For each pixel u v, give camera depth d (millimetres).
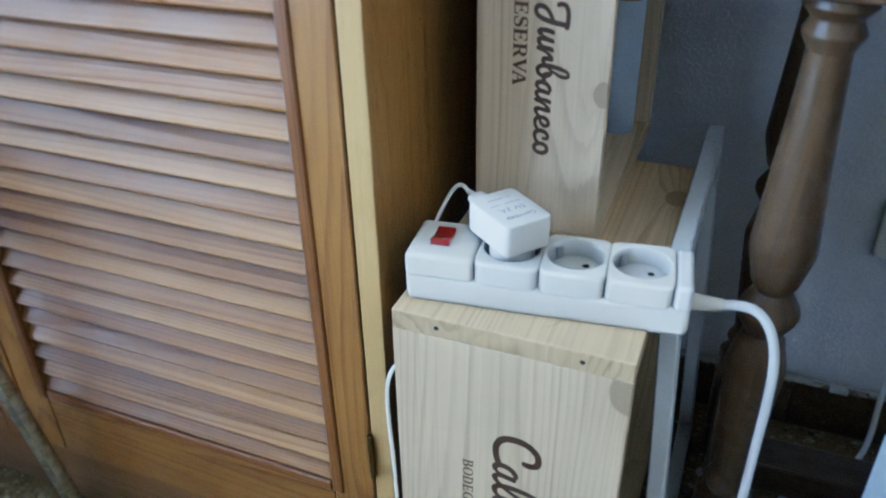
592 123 573
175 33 550
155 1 544
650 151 926
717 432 692
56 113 643
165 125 607
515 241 535
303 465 744
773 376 556
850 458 814
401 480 719
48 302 775
